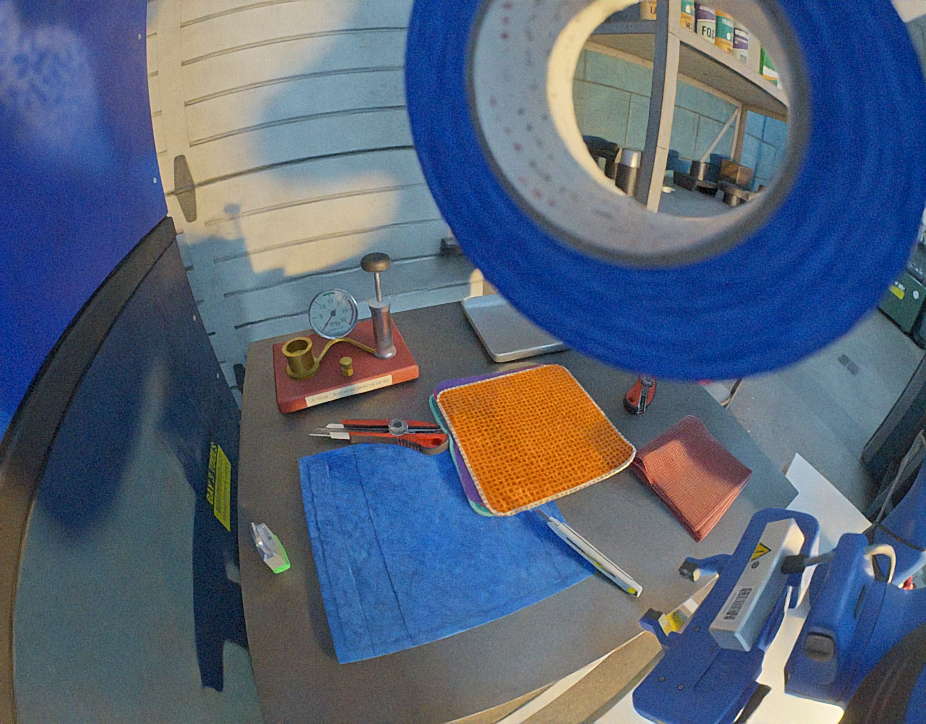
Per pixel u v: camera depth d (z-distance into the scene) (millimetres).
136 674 133
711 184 1011
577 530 361
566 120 111
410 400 514
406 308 1110
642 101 979
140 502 255
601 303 88
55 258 174
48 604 89
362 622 279
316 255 917
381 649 259
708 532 335
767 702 200
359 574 318
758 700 102
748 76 536
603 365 576
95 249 238
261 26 527
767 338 59
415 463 427
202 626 268
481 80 83
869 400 1626
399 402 510
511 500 381
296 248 886
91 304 231
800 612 288
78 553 142
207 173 685
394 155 834
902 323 2522
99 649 112
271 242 851
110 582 164
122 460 245
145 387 323
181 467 368
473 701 225
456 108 91
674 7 407
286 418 479
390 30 639
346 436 445
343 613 284
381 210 910
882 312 2946
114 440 240
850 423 1485
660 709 139
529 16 74
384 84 717
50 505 131
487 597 303
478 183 99
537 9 73
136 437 281
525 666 250
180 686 174
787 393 1746
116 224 278
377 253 463
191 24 450
